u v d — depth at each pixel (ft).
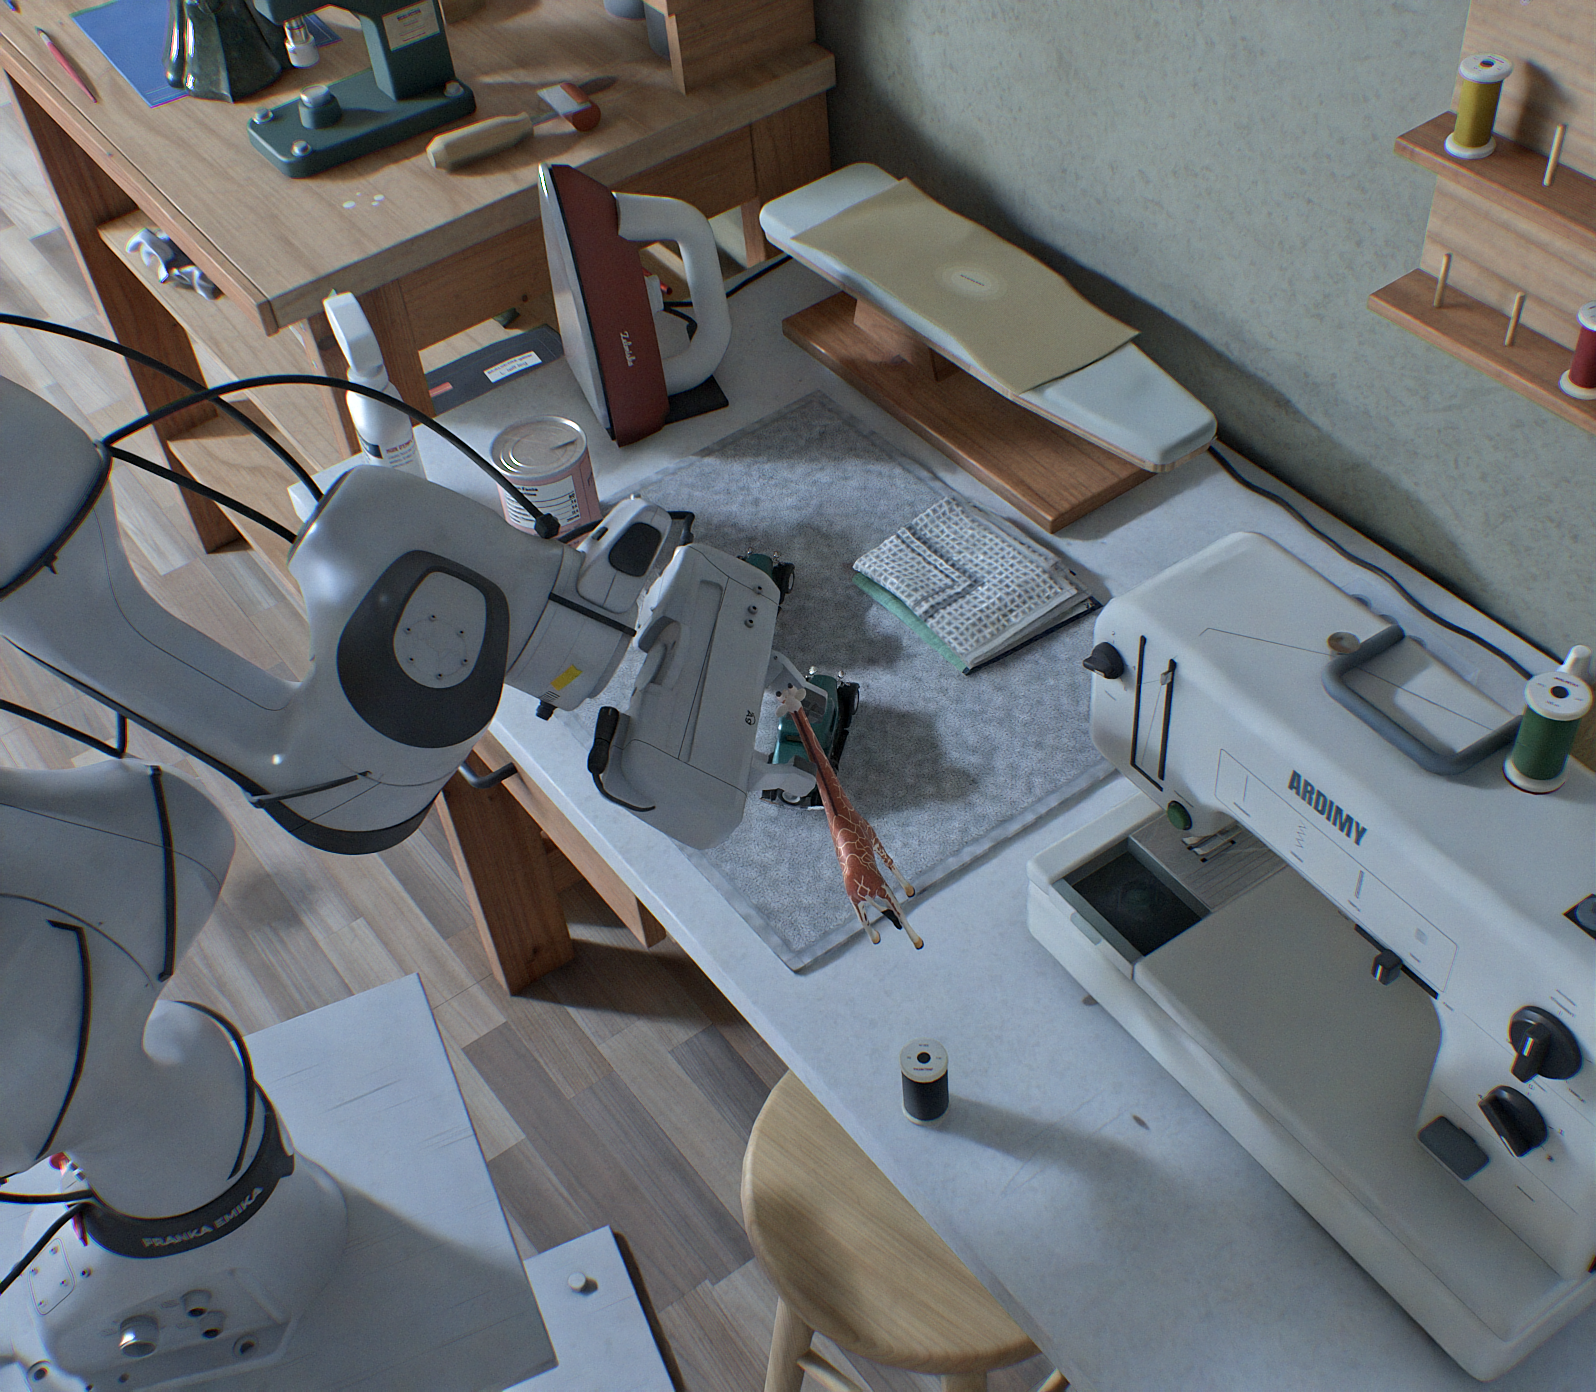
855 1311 4.565
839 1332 4.544
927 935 4.143
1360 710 3.133
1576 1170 3.014
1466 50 3.908
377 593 3.238
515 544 3.454
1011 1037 3.950
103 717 8.287
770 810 4.400
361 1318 4.061
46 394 9.960
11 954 3.191
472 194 5.430
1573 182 3.799
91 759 8.118
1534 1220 3.186
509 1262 4.125
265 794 3.463
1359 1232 3.436
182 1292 3.872
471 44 6.046
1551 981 2.836
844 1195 4.783
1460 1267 3.244
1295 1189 3.571
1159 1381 3.430
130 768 3.481
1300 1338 3.466
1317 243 4.593
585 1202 6.507
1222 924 3.767
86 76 6.085
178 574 8.901
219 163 5.652
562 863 6.845
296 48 5.439
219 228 5.404
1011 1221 3.666
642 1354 6.076
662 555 5.033
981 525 4.935
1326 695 3.204
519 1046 6.962
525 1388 6.027
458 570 3.305
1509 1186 3.202
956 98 5.506
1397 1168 3.379
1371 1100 3.475
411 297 5.479
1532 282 4.065
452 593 3.272
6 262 10.868
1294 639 3.299
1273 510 5.001
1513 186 3.804
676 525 5.110
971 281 5.130
